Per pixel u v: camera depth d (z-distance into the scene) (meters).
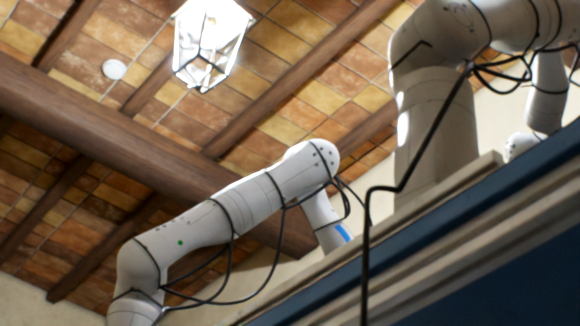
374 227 0.903
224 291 5.108
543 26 1.187
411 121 0.963
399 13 3.547
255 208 1.634
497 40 1.100
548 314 0.899
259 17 3.628
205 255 4.946
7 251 5.109
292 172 1.683
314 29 3.657
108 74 3.918
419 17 1.045
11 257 5.288
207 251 4.912
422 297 0.820
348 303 0.880
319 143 1.726
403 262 0.831
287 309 0.948
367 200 0.854
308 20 3.621
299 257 4.522
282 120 4.114
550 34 1.216
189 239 1.559
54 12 3.682
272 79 3.910
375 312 0.845
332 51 3.655
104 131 3.916
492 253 0.765
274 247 4.467
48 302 5.553
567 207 0.694
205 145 4.302
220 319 4.989
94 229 4.958
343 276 0.887
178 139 4.282
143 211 4.658
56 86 3.863
